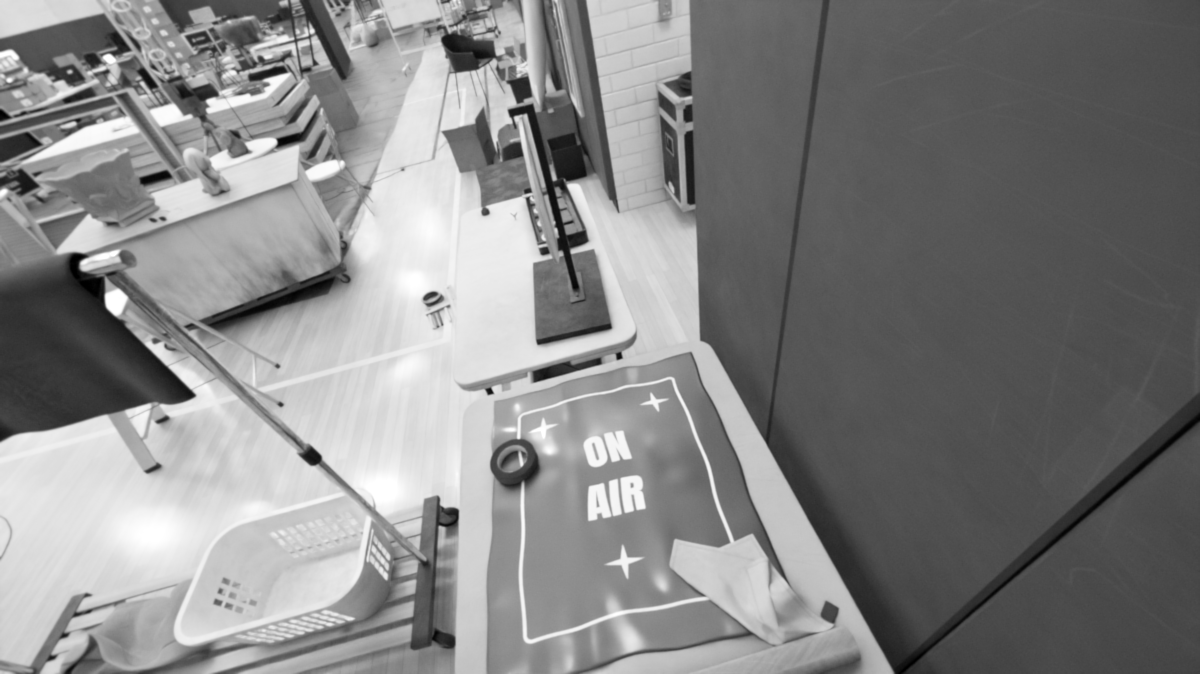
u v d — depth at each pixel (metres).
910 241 0.606
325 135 6.148
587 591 0.937
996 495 0.575
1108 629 0.476
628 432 1.193
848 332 0.802
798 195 0.849
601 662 0.846
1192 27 0.308
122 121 5.289
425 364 2.697
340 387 2.687
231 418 2.666
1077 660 0.522
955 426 0.612
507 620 0.928
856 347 0.790
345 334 3.058
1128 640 0.459
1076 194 0.402
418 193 4.537
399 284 3.385
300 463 2.329
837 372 0.873
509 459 1.203
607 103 3.021
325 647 1.680
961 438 0.607
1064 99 0.392
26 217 1.998
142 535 2.187
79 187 2.663
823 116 0.716
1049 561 0.524
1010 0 0.413
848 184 0.699
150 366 0.888
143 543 2.153
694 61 1.164
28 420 0.927
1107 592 0.467
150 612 1.602
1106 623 0.477
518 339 1.539
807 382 1.008
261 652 1.552
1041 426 0.491
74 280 0.771
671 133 2.905
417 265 3.535
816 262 0.845
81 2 18.889
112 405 0.946
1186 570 0.394
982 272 0.512
